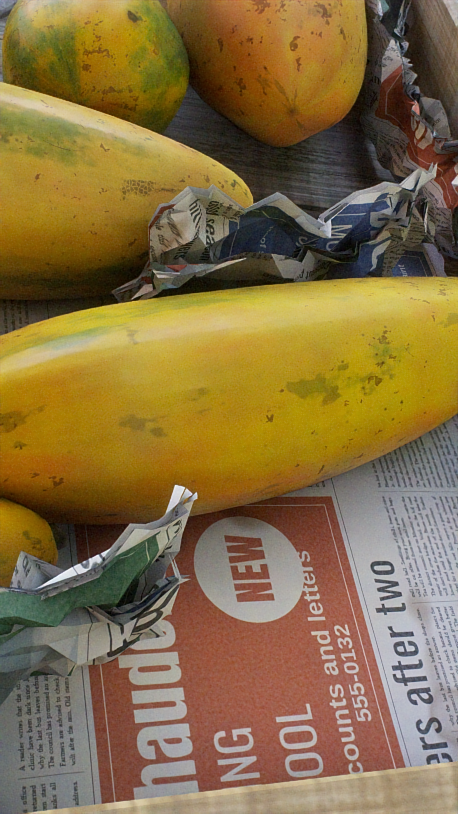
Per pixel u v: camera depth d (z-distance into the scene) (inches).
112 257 15.55
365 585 15.92
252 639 14.63
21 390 12.22
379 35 21.66
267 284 16.48
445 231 20.48
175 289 15.71
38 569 10.87
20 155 14.39
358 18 19.14
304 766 13.69
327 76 18.60
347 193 22.46
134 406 12.50
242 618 14.79
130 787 12.75
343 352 14.07
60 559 14.40
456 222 19.91
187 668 14.01
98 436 12.40
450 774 10.84
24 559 10.96
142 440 12.56
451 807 10.61
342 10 18.61
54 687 13.20
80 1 16.87
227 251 15.85
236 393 13.08
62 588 10.54
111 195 15.10
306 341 13.77
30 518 12.29
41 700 13.04
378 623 15.56
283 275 16.02
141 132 15.73
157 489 12.84
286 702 14.19
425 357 15.12
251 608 14.95
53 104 14.99
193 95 22.80
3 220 14.44
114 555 10.54
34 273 15.36
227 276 15.85
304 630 15.01
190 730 13.47
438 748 14.56
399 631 15.60
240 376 13.12
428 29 23.46
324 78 18.57
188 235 14.87
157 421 12.61
